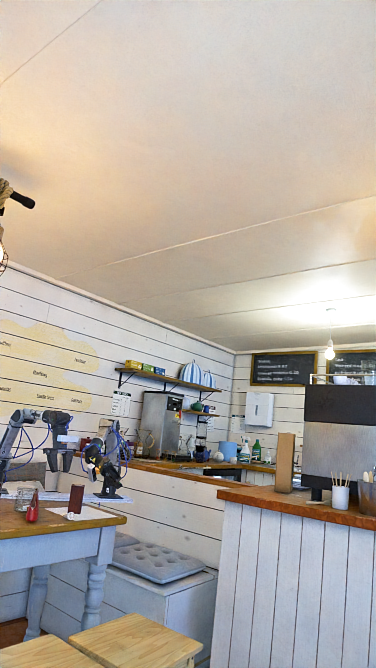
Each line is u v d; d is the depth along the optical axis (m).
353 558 1.543
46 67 1.279
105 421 2.113
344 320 3.572
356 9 1.015
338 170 1.655
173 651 1.334
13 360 2.901
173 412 3.765
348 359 4.325
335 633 1.512
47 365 3.121
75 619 2.103
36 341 3.059
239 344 4.781
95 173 1.819
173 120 1.469
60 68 1.280
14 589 2.313
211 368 4.789
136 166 1.748
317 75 1.227
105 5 1.059
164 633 1.453
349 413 1.835
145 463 3.058
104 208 2.105
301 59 1.179
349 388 1.861
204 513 2.311
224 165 1.693
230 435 4.961
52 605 2.229
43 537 1.588
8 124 1.547
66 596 2.178
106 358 3.571
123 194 1.966
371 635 1.440
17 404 2.906
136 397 3.827
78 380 3.330
